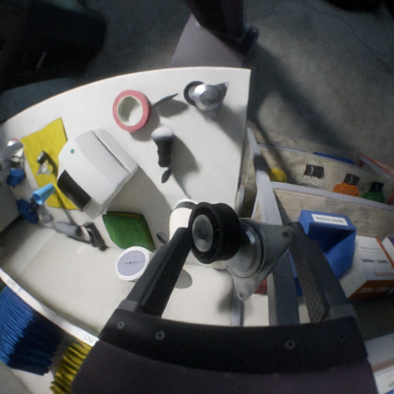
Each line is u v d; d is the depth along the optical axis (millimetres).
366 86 734
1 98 1019
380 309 506
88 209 463
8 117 1211
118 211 618
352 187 681
